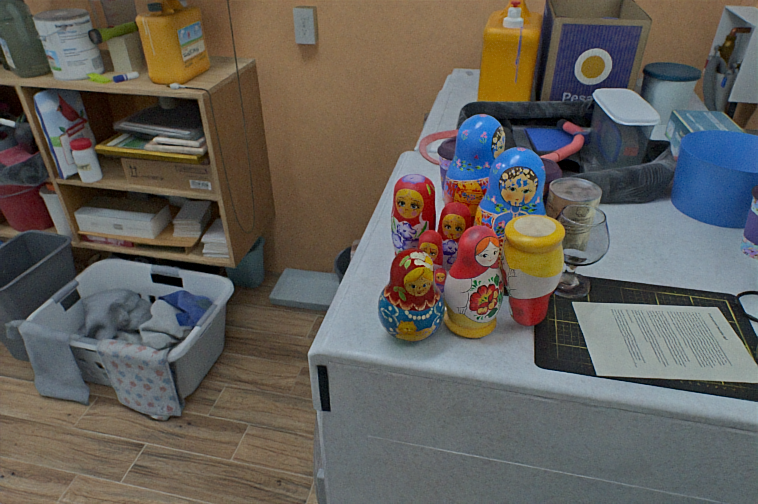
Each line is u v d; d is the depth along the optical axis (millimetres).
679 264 905
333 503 955
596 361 721
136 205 2259
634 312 801
